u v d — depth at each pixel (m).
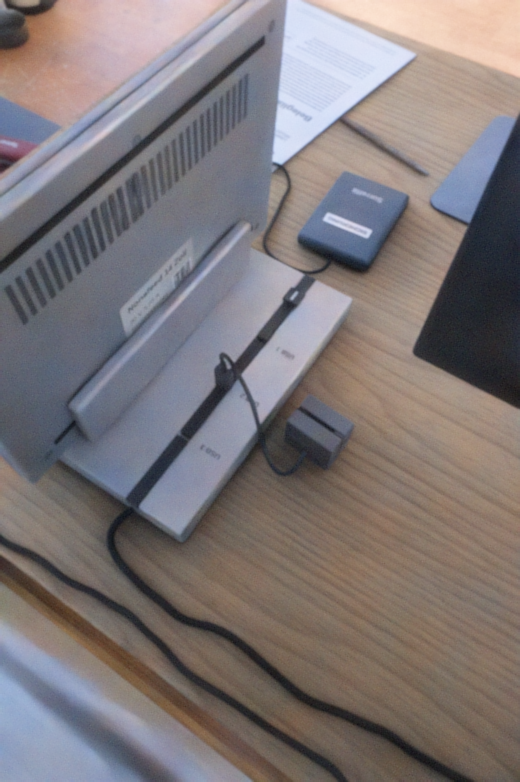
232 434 0.450
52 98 1.877
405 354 0.526
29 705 0.382
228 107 0.380
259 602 0.418
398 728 0.381
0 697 0.351
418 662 0.400
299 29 0.778
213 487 0.429
